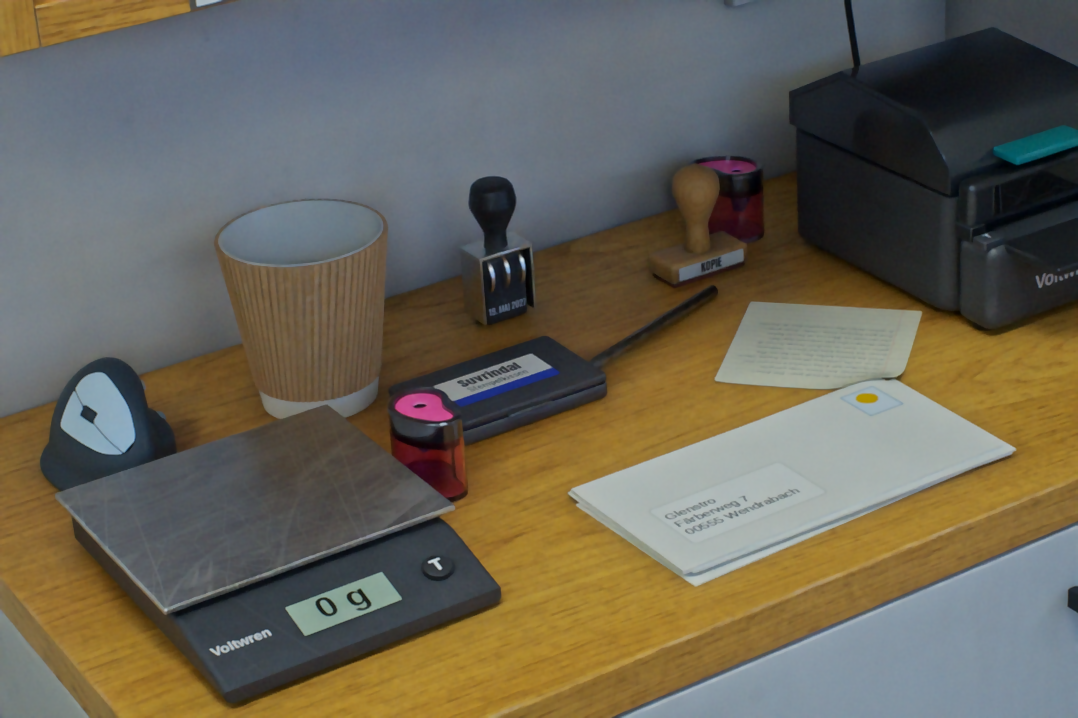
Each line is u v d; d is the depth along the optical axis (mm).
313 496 1301
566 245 1664
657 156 1690
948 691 1342
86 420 1383
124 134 1464
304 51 1510
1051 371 1451
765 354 1494
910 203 1515
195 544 1263
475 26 1571
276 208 1473
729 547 1279
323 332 1414
